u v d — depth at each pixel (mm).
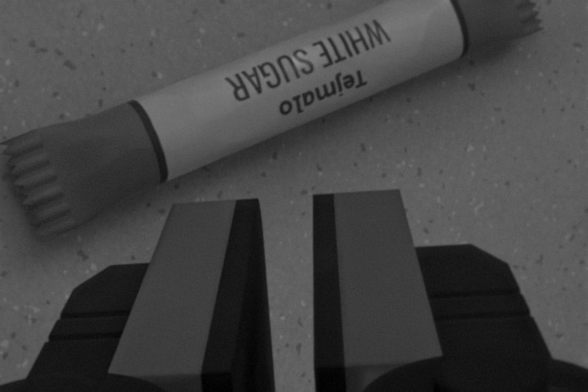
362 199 92
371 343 66
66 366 77
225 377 64
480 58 225
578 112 236
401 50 206
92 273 193
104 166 184
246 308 77
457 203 224
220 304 73
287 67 197
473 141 225
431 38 209
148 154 187
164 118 188
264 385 90
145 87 196
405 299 71
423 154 220
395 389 58
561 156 235
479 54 225
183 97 190
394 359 63
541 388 53
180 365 65
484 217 227
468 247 92
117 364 66
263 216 206
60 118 190
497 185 228
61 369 76
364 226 86
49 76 188
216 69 195
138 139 186
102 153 184
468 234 226
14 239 187
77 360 78
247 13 203
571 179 236
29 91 187
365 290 73
